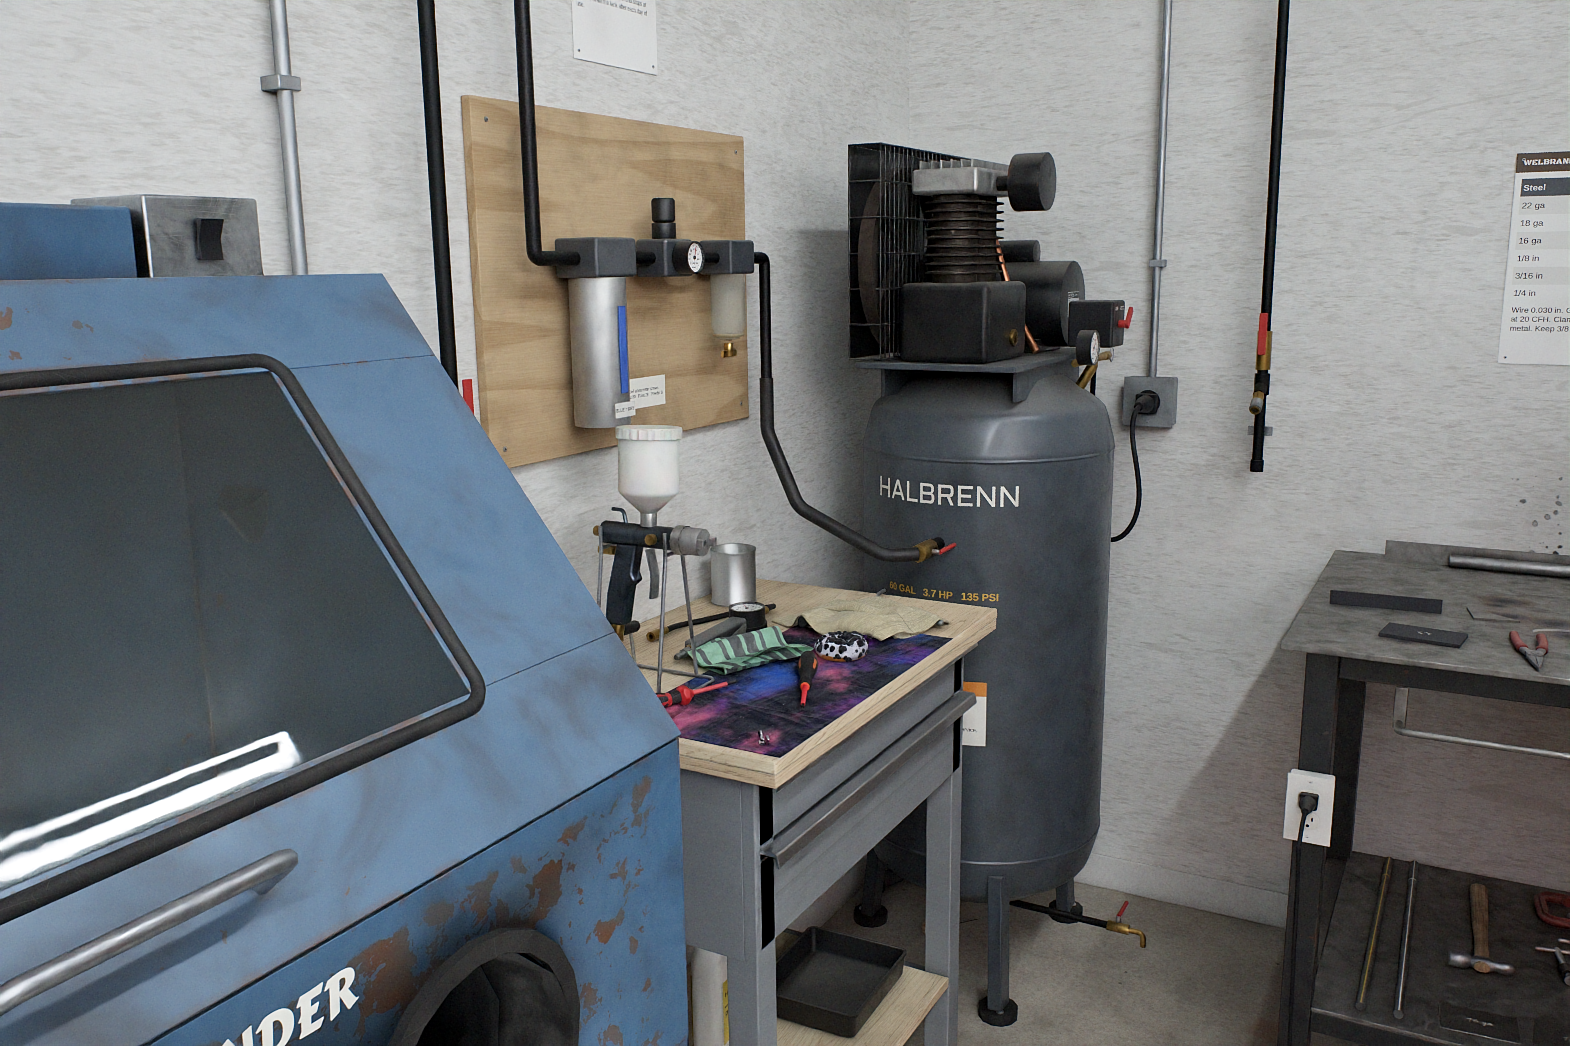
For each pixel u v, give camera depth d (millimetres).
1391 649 1981
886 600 2190
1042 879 2549
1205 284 2720
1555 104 2352
